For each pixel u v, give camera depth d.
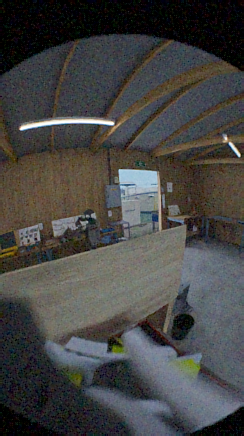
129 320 0.618
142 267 0.551
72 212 2.376
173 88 0.462
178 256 0.670
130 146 2.480
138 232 5.019
